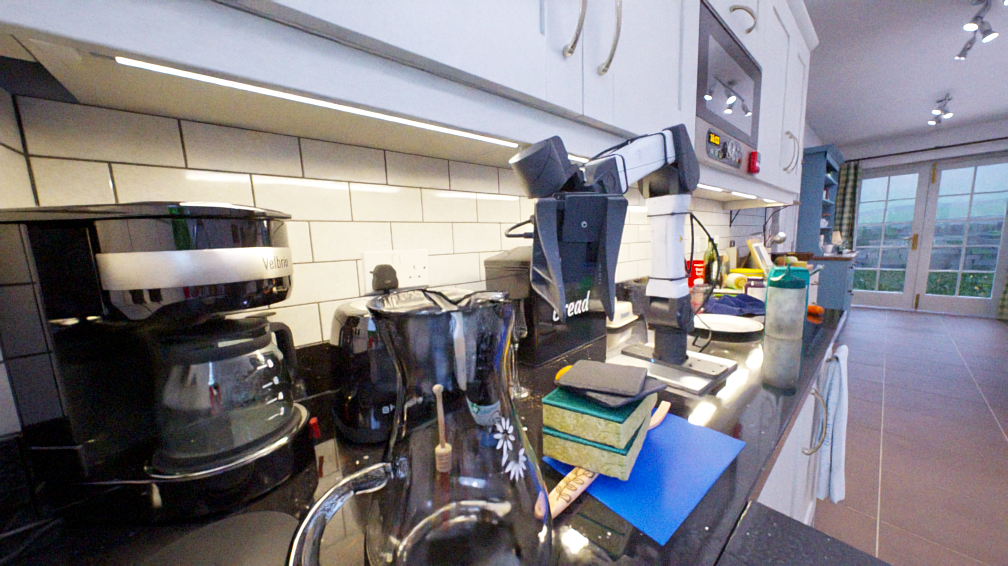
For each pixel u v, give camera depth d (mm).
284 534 300
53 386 312
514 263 715
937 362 2809
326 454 440
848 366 2802
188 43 250
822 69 2452
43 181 407
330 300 632
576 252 359
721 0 868
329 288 628
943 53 2285
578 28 465
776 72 1314
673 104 751
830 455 948
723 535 299
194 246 311
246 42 272
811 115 3428
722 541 294
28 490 337
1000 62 2442
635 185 1274
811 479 1106
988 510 1340
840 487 942
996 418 1970
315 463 422
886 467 1604
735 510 326
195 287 314
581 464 371
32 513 339
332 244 625
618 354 775
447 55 367
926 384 2427
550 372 685
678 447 424
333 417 506
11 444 328
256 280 352
